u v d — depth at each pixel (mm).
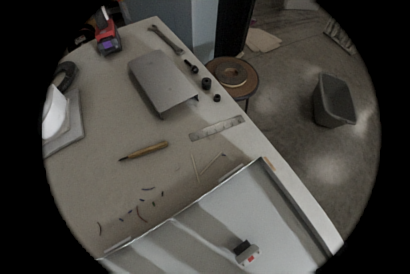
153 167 354
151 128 396
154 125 400
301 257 237
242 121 420
